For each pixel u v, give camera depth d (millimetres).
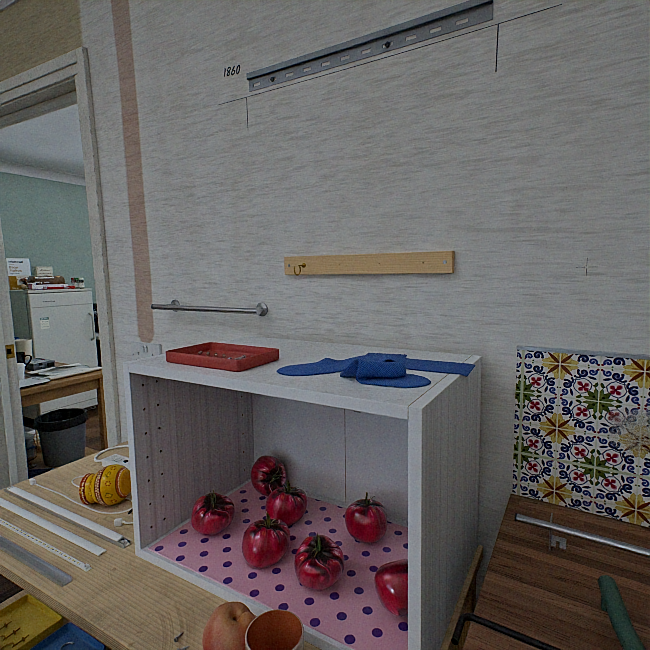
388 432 952
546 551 700
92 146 1413
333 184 1002
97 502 1049
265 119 1078
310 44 992
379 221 955
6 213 4103
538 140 783
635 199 723
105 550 898
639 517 767
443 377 683
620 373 754
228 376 711
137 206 1361
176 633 697
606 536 739
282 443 1112
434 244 899
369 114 939
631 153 719
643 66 701
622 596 609
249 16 1067
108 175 1414
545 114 774
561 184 773
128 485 1081
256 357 772
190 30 1167
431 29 855
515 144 802
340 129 977
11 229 4142
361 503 915
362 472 999
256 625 622
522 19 776
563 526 692
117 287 1461
